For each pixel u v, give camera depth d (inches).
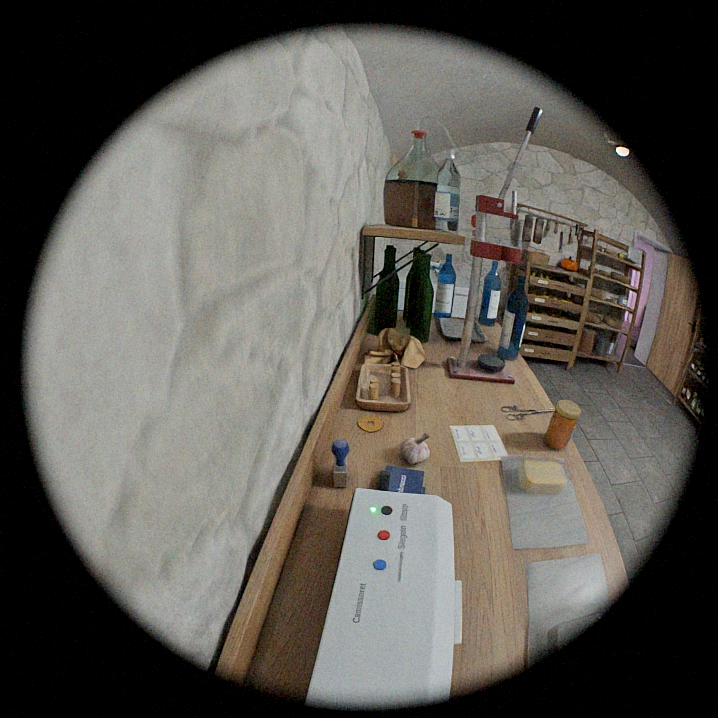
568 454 24.12
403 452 23.64
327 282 25.58
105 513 4.70
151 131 4.44
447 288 52.32
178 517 7.62
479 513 19.26
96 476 4.54
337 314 31.25
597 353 123.47
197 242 8.20
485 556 15.96
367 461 24.08
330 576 14.95
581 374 117.19
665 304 107.84
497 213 28.79
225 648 7.84
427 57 24.30
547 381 110.23
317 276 22.63
